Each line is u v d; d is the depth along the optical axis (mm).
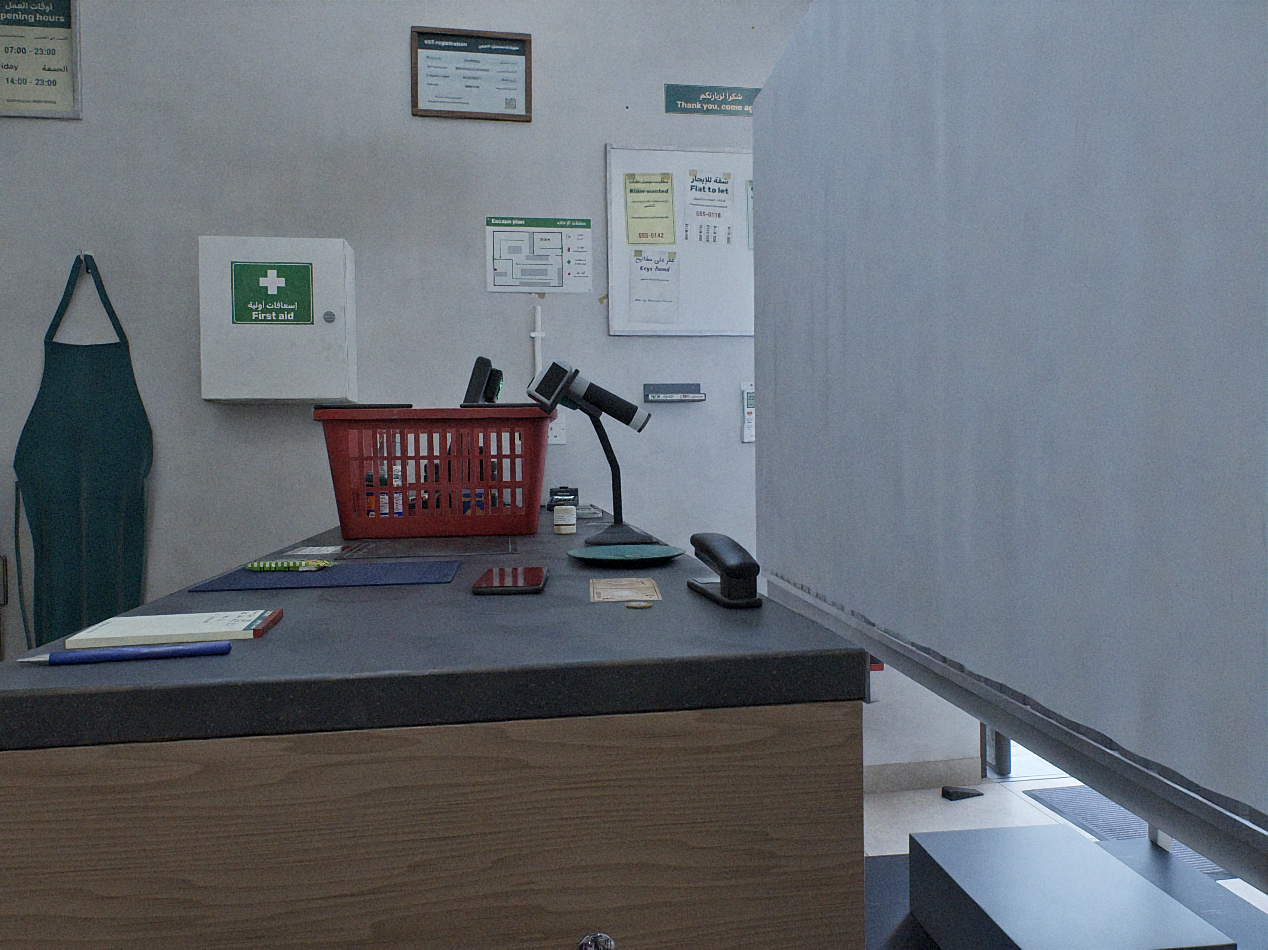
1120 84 627
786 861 620
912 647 1019
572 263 2501
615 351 2527
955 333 884
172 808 559
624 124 2521
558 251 2495
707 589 859
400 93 2427
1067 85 686
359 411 1508
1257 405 514
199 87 2350
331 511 2418
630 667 602
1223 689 540
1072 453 688
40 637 2287
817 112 1311
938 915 1429
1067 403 693
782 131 1507
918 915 1507
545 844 595
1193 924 1232
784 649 626
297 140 2389
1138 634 612
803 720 621
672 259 2534
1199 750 558
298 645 665
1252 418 517
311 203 2397
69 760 550
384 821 579
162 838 559
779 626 709
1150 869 1680
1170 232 580
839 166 1225
